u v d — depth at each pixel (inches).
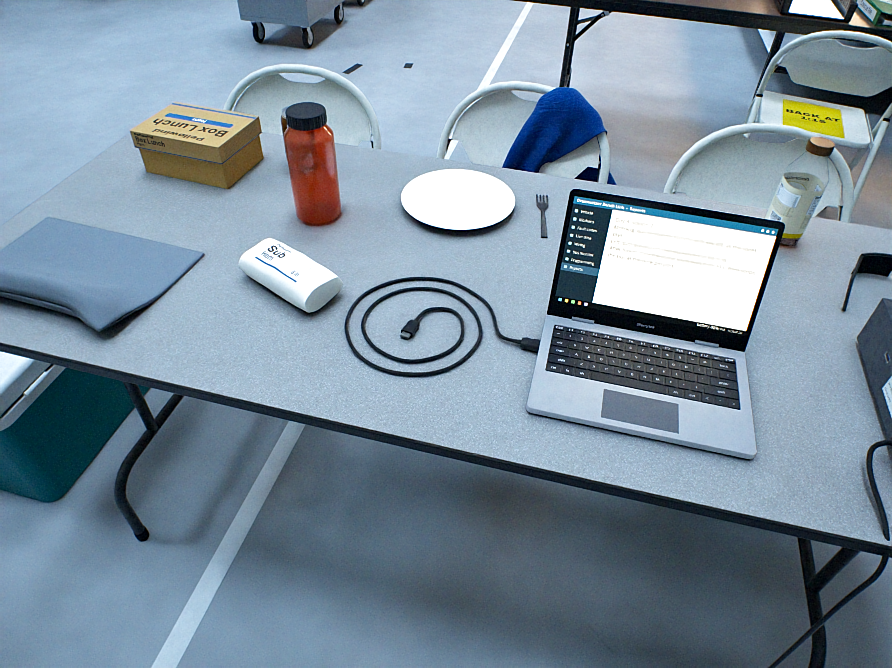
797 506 30.01
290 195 49.21
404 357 36.64
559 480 31.32
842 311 40.77
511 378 35.66
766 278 35.24
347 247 44.37
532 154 62.71
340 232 45.69
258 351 36.67
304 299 37.83
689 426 32.78
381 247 44.48
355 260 43.29
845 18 86.94
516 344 37.68
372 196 49.40
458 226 46.45
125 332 37.52
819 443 32.82
